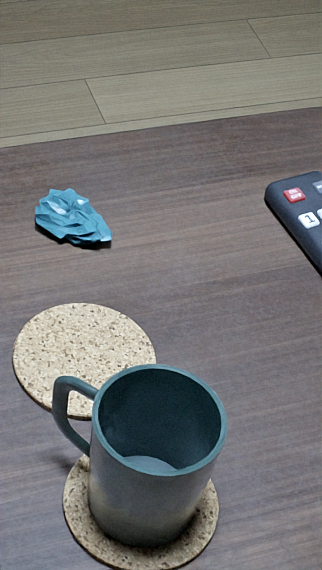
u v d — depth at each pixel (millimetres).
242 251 934
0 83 1690
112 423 742
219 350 864
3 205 932
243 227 953
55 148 985
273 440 816
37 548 736
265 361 863
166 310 882
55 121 1650
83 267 900
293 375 857
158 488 683
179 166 991
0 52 1738
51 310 859
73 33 1793
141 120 1676
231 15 1882
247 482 790
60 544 740
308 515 779
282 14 1904
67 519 746
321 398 847
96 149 991
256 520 771
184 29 1838
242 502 779
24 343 835
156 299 888
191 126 1028
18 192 944
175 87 1737
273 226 958
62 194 928
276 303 902
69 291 882
